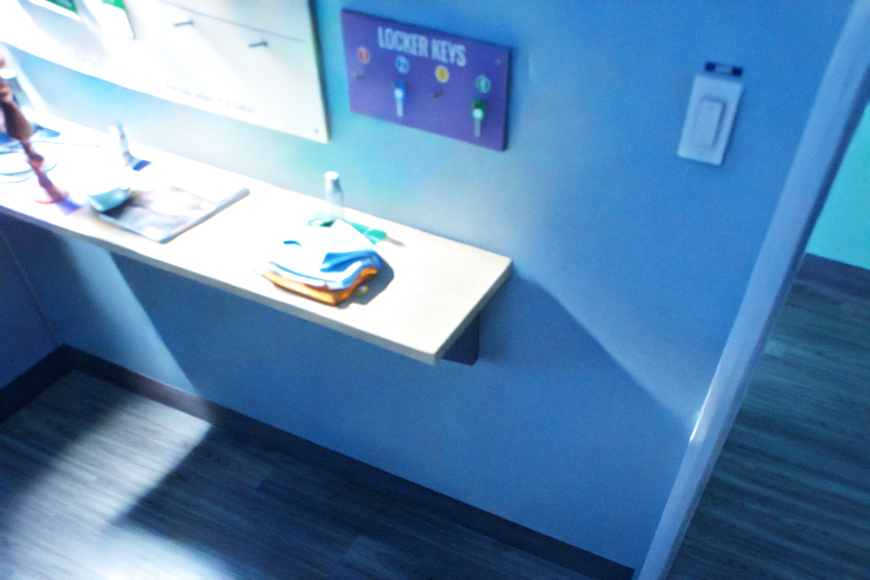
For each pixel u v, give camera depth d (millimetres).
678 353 1437
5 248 2165
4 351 2282
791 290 3013
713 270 1286
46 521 2133
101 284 2128
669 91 1113
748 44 1027
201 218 1475
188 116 1550
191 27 1373
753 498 2301
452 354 1520
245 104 1440
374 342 1303
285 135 1477
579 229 1342
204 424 2402
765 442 2458
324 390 2024
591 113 1187
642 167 1213
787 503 2293
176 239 1435
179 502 2196
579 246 1366
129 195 1530
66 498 2188
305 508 2203
